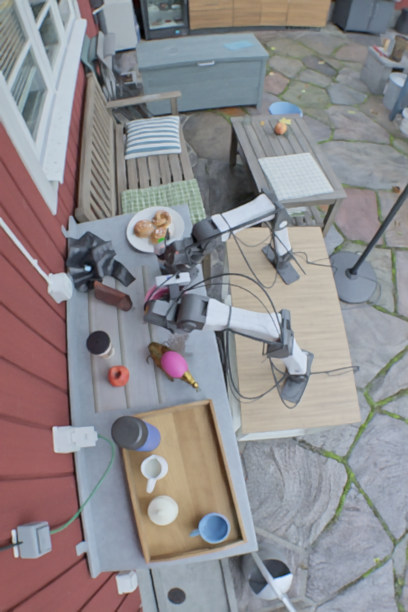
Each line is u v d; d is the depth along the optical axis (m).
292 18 3.777
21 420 0.741
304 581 1.483
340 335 1.248
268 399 1.158
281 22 3.829
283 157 2.109
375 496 1.654
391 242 2.367
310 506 1.659
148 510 0.880
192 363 1.143
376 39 4.043
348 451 1.774
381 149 2.829
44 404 0.869
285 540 1.590
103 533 0.913
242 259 1.397
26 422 0.763
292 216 2.476
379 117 3.066
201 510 0.936
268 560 1.539
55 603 0.599
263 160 2.089
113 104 2.182
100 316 1.222
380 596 1.402
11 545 0.519
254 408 1.146
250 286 1.344
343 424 1.197
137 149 2.175
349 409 1.130
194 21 3.706
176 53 2.552
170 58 2.527
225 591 1.450
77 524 0.867
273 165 2.071
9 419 0.687
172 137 2.200
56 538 0.720
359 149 2.818
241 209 0.943
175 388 1.108
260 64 2.633
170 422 1.053
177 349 1.164
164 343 1.175
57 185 1.246
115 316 1.220
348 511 1.631
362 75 3.343
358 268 2.101
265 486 1.719
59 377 1.019
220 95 2.896
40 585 0.588
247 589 1.479
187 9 3.622
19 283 0.846
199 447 1.018
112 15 2.742
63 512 0.805
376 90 3.211
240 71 2.681
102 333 1.074
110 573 0.987
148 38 3.853
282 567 1.518
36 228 1.014
